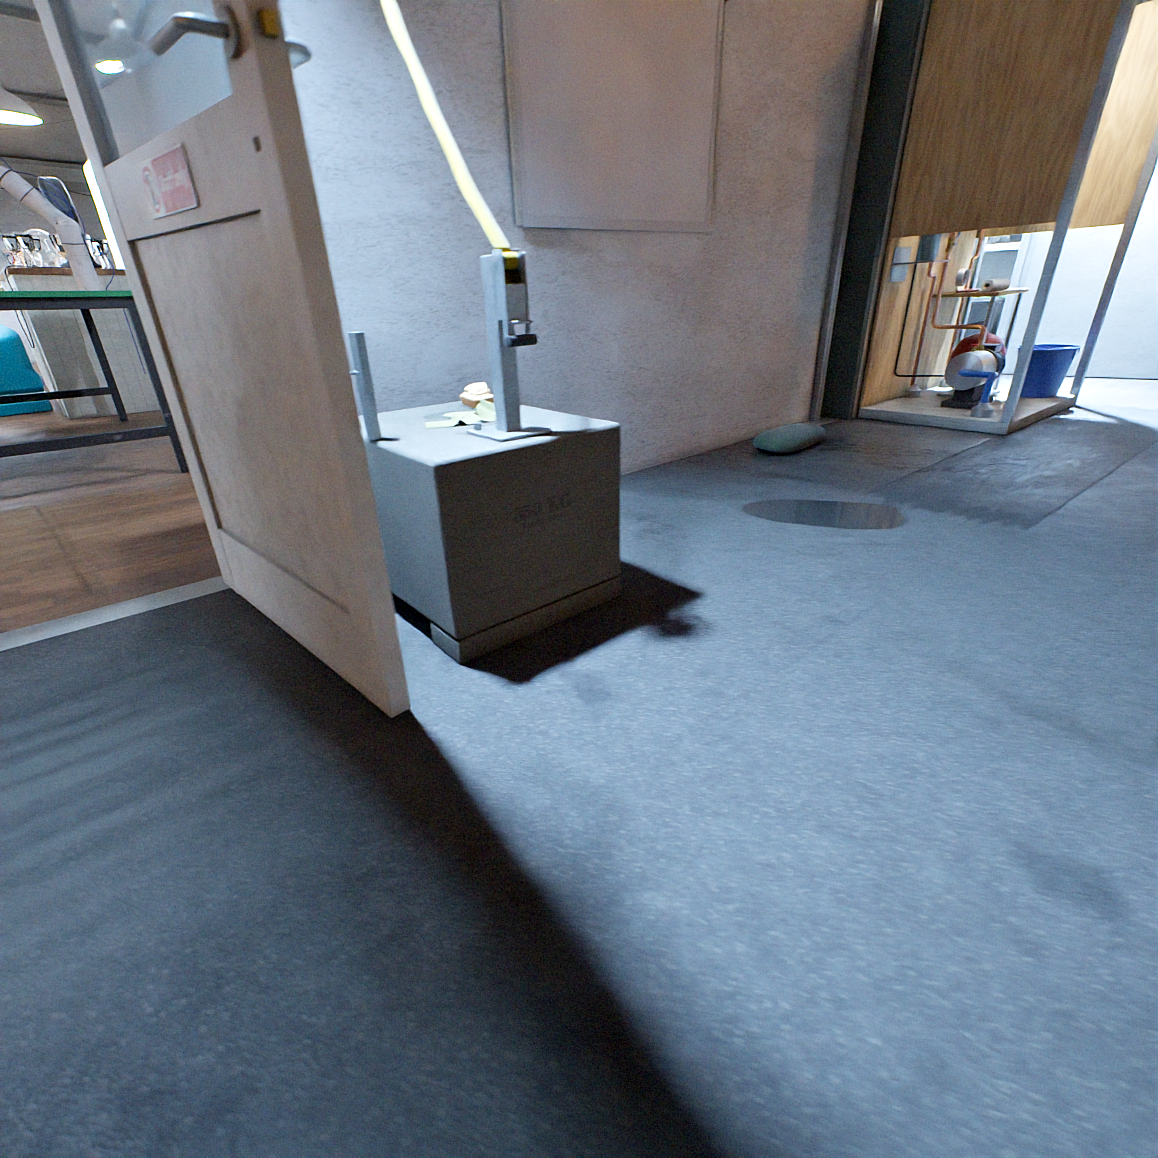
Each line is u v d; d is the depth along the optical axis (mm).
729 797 1003
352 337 1295
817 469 2695
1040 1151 605
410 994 744
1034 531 1973
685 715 1195
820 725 1157
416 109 1767
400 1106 647
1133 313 4257
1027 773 1036
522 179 2019
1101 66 2530
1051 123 2675
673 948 782
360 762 1108
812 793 1006
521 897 853
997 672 1294
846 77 2885
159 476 2938
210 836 972
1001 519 2077
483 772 1073
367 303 1839
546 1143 615
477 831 957
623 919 819
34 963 804
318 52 1590
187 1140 632
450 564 1280
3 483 2892
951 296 3604
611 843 928
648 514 2248
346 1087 664
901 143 3079
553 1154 608
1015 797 990
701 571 1788
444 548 1265
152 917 852
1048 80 2648
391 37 1681
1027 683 1257
